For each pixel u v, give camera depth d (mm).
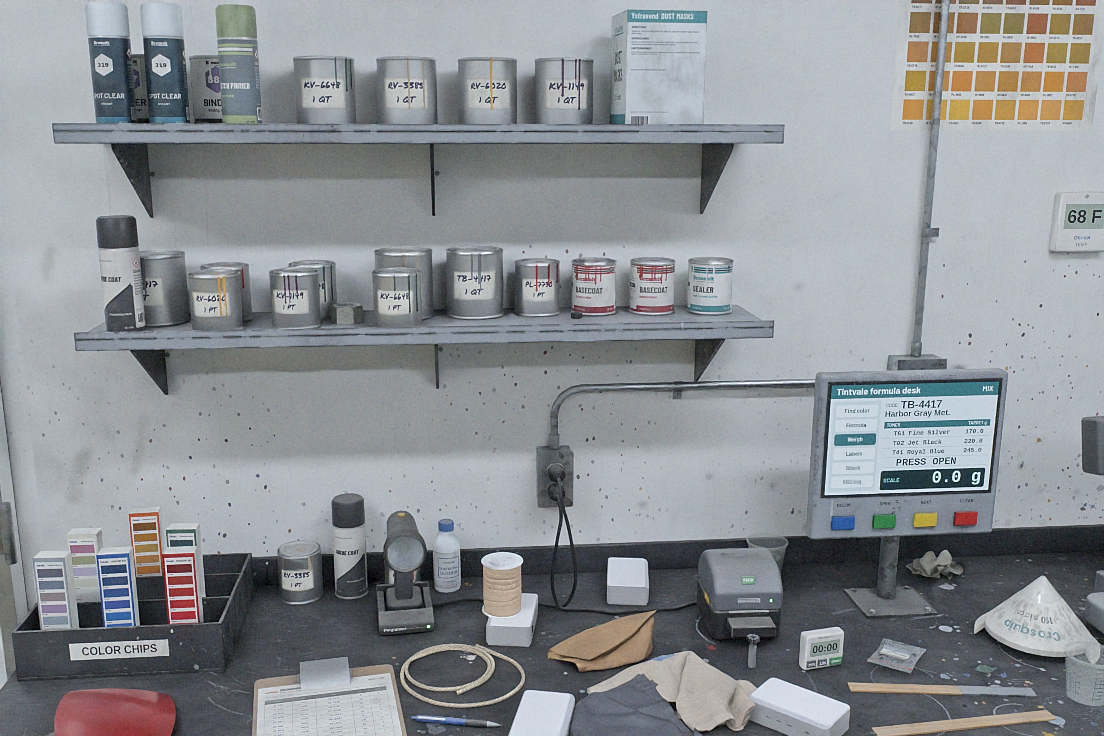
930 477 1963
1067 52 2054
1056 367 2206
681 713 1652
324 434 2078
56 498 2053
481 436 2112
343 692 1722
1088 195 2099
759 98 2014
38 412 2011
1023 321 2175
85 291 1968
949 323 2159
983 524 1999
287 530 2116
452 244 2018
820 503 1955
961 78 2044
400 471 2112
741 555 1938
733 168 2040
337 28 1908
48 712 1670
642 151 2015
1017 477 2256
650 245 2058
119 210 1941
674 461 2167
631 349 2103
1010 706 1693
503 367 2084
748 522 2215
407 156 1972
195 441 2055
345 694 1716
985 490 1982
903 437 1939
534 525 2168
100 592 1780
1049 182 2112
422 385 2076
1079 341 2198
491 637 1879
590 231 2040
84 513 2065
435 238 2012
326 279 1922
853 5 1992
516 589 1901
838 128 2043
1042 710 1676
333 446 2086
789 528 2228
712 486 2188
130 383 2016
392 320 1819
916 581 2151
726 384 2109
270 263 1991
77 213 1935
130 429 2037
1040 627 1836
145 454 2051
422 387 2077
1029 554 2286
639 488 2173
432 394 2082
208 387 2033
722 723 1634
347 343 1800
